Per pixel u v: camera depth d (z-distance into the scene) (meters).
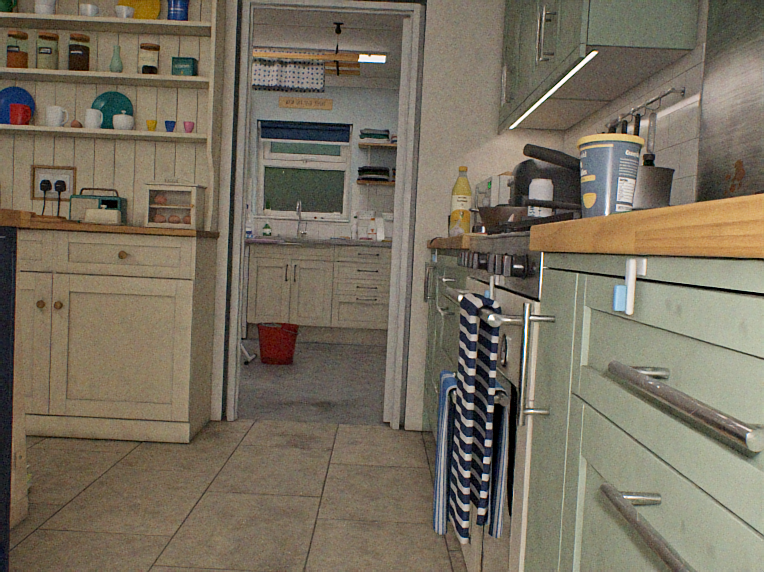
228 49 3.477
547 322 1.054
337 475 2.808
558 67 2.294
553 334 1.015
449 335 2.525
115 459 2.872
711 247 0.497
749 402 0.494
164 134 3.311
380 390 4.507
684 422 0.590
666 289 0.626
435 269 3.189
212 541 2.139
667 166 2.188
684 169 2.063
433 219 3.507
